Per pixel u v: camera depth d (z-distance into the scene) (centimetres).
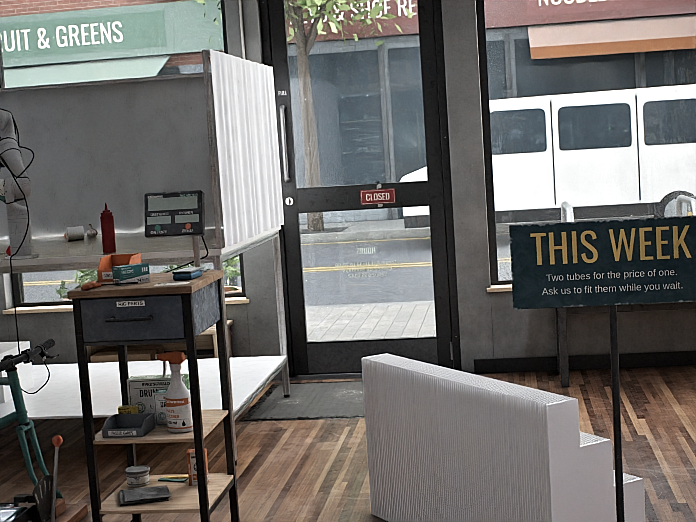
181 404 365.3
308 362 653.5
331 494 431.6
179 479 394.0
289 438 519.0
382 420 392.2
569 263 174.8
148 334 356.3
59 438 395.1
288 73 637.4
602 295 174.7
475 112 618.5
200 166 599.6
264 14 633.6
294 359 654.5
